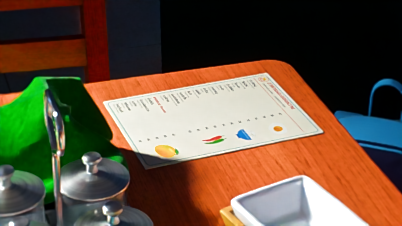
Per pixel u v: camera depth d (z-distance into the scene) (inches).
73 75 110.45
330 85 88.53
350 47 86.05
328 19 85.49
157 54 115.41
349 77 87.51
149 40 118.52
